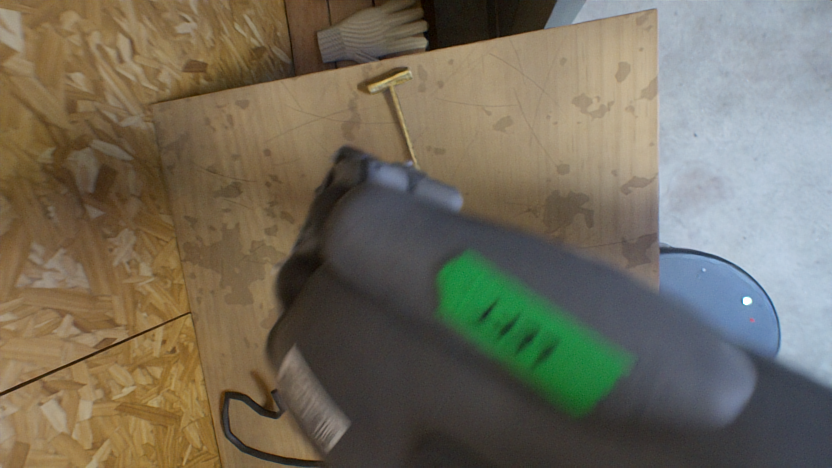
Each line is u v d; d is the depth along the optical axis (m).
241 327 0.372
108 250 0.304
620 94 0.268
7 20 0.248
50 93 0.270
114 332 0.304
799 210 0.969
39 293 0.254
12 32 0.250
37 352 0.250
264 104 0.327
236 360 0.380
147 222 0.343
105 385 0.293
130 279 0.321
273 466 0.393
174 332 0.363
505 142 0.290
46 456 0.250
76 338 0.275
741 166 0.981
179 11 0.403
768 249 0.999
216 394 0.393
